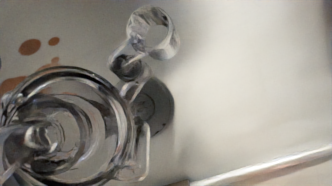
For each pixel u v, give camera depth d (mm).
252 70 215
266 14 212
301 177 222
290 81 216
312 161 221
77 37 208
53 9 206
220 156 218
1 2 204
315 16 213
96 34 208
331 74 217
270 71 215
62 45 208
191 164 218
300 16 213
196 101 215
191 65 213
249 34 213
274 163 210
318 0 213
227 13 211
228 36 212
